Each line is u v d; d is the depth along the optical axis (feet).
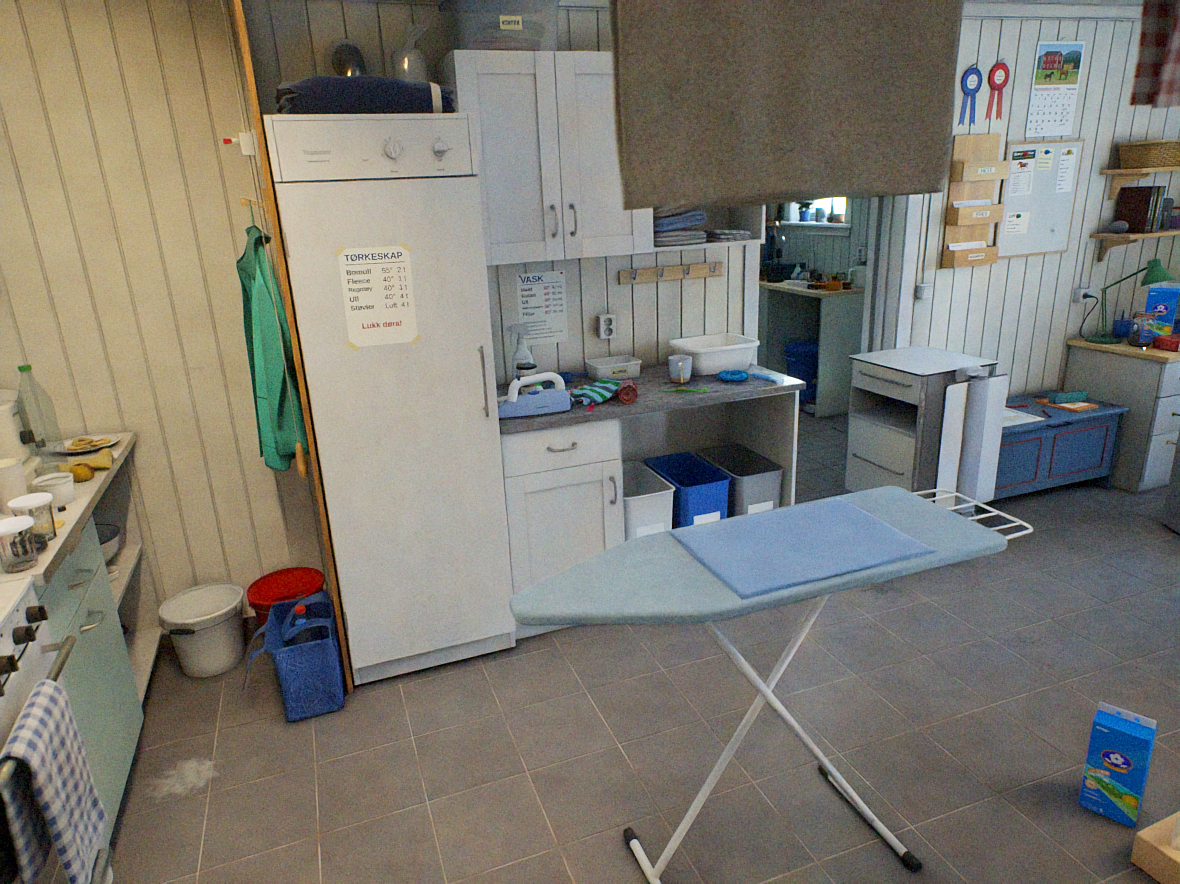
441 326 8.186
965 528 5.956
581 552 9.734
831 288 17.825
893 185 3.495
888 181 3.481
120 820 7.398
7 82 8.027
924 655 9.302
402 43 9.160
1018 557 11.516
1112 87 13.012
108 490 9.316
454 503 8.787
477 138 8.736
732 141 3.167
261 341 8.258
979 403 10.587
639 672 9.200
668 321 11.358
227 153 8.851
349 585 8.621
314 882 6.618
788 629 9.938
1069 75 12.622
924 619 10.034
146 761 8.150
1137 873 6.389
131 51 8.302
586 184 9.337
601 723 8.364
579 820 7.111
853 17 3.216
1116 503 13.186
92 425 9.133
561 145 9.081
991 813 7.009
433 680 9.233
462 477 8.734
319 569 10.555
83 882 5.005
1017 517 12.820
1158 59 3.439
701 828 6.966
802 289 18.339
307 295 7.647
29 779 4.967
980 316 13.401
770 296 19.632
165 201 8.772
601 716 8.480
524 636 10.013
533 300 10.557
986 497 11.239
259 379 8.589
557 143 9.059
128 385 9.147
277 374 8.276
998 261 13.202
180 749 8.298
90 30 8.140
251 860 6.870
